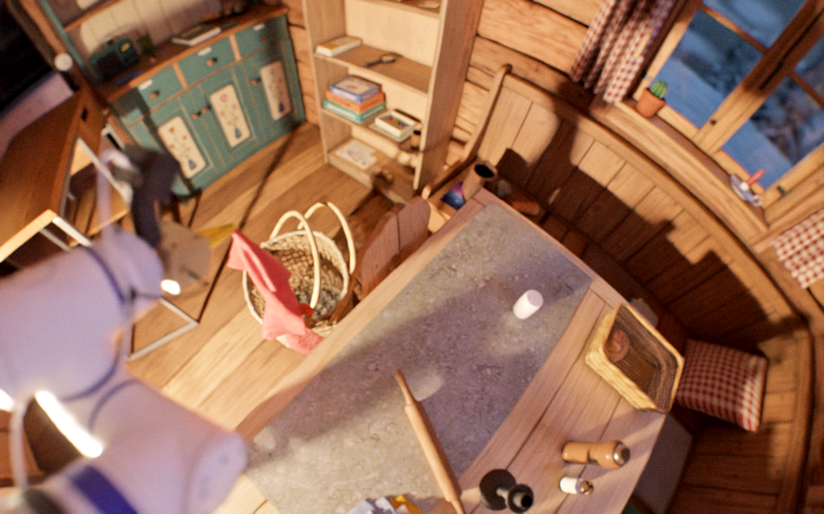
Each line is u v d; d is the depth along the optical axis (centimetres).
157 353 147.7
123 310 24.3
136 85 103.1
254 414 63.4
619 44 51.1
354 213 175.4
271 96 167.4
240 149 181.9
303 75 168.3
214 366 145.1
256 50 136.1
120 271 21.2
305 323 99.4
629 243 100.3
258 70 146.5
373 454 60.3
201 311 155.6
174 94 123.0
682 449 80.0
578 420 61.2
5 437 111.0
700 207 68.4
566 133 91.3
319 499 57.3
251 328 151.7
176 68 113.1
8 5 109.2
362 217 174.3
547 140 98.9
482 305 71.1
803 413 44.2
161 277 28.3
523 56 82.6
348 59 113.0
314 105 188.4
